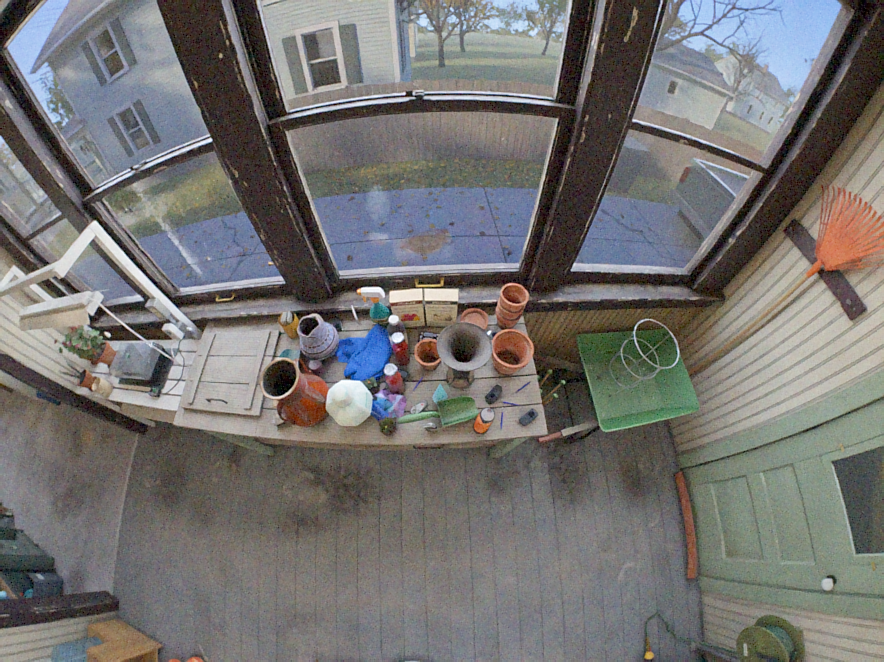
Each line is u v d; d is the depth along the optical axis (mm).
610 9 353
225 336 1187
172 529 1292
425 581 1262
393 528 1445
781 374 816
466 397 1005
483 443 1544
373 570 1296
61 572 794
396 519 1476
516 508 1487
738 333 1109
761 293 940
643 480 1486
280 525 1419
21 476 1140
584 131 632
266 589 1169
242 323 1250
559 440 1706
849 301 435
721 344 1239
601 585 1148
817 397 603
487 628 1078
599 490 1494
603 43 425
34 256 731
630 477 1512
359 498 1545
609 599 1086
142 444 1625
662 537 1246
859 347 420
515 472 1612
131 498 1356
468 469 1640
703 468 1275
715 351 1286
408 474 1632
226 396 1017
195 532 1313
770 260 863
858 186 345
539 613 1103
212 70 430
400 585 1247
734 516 940
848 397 446
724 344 1215
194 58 389
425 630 1085
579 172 744
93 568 934
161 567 1112
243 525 1392
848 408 440
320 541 1382
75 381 1103
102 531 1138
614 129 613
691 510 1290
